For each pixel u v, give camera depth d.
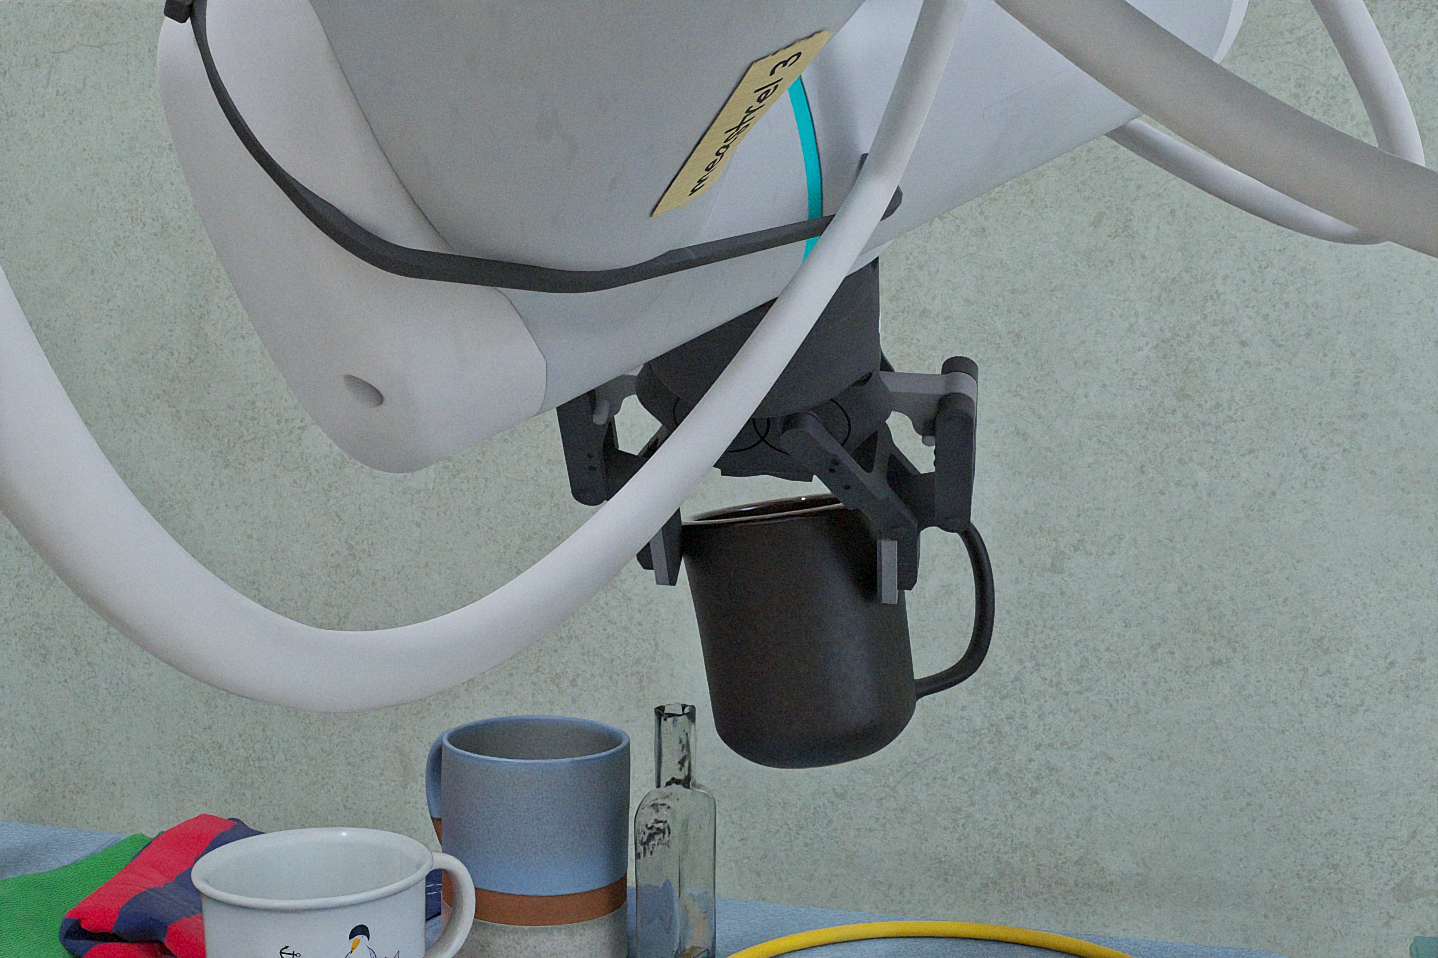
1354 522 0.831
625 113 0.261
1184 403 0.849
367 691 0.164
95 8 1.005
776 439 0.603
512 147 0.270
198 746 1.030
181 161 0.360
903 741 0.905
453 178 0.281
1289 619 0.844
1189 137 0.165
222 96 0.295
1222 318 0.840
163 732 1.036
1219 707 0.857
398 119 0.274
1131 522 0.862
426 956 0.728
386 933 0.665
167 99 0.342
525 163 0.273
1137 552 0.862
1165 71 0.162
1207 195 0.837
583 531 0.228
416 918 0.681
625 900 0.803
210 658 0.136
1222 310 0.840
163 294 1.009
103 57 1.007
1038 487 0.873
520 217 0.287
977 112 0.353
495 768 0.763
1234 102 0.162
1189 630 0.858
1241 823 0.859
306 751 1.009
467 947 0.778
